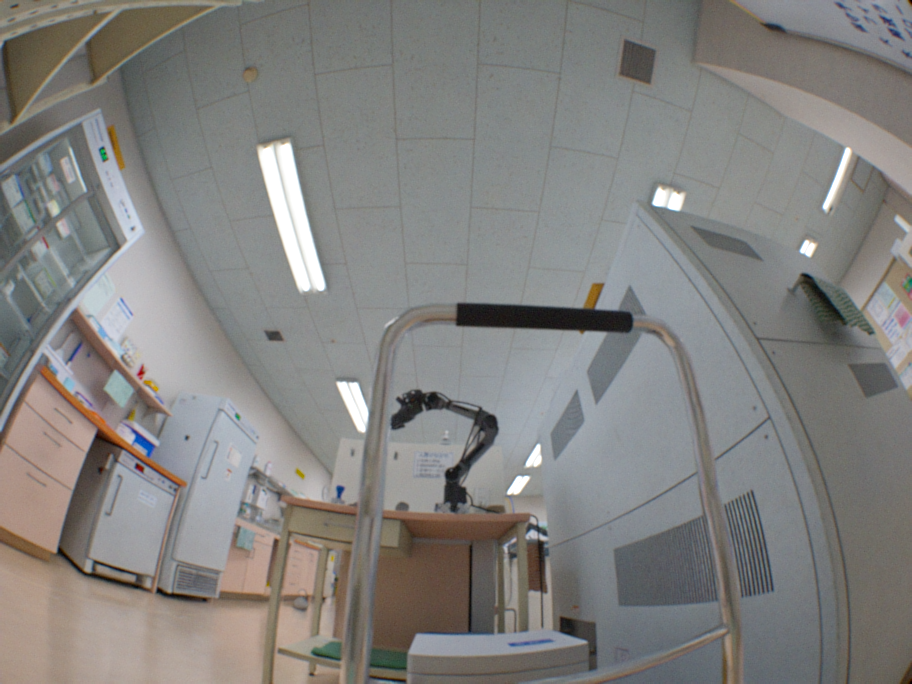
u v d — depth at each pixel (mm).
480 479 1546
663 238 588
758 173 1429
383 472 280
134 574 959
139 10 341
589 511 886
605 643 567
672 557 452
